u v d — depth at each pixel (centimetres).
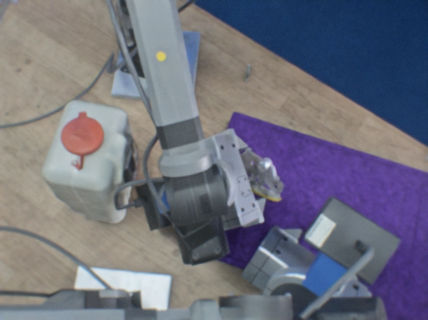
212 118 77.3
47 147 74.7
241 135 75.9
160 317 29.8
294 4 194.0
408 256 69.9
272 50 186.0
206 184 43.2
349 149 75.6
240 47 82.2
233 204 56.4
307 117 77.8
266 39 187.7
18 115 76.5
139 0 37.7
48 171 55.1
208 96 78.6
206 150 43.3
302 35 188.8
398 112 178.0
